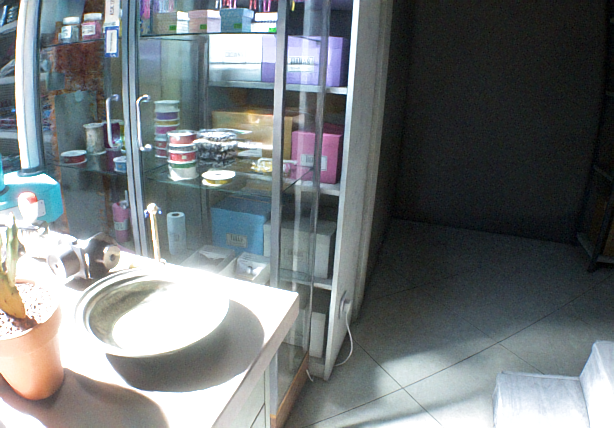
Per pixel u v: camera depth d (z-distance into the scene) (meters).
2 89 2.138
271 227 0.976
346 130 1.232
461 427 1.327
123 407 0.324
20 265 0.535
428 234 3.035
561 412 1.173
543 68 2.629
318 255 1.440
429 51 2.841
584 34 2.447
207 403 0.345
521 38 2.613
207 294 0.479
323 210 1.636
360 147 1.453
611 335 1.791
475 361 1.686
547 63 2.609
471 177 3.035
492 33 2.666
